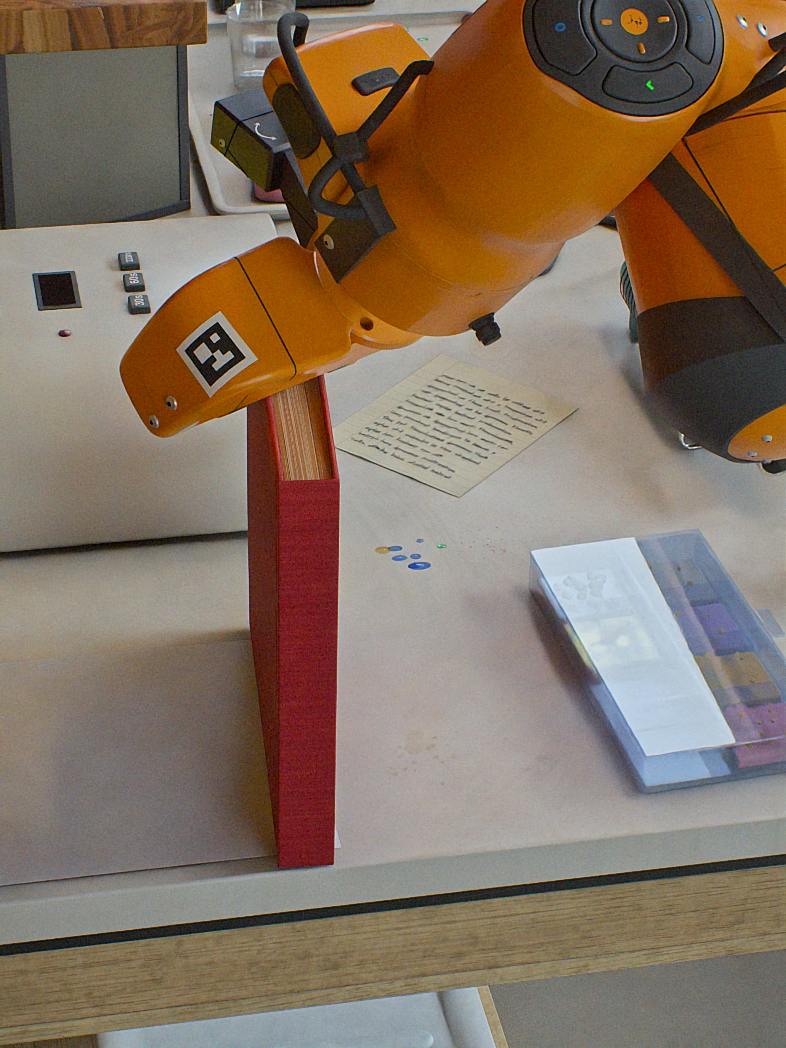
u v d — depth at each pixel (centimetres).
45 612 130.3
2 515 132.6
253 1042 171.7
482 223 91.3
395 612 131.1
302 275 101.3
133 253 142.0
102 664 126.5
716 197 91.4
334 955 124.9
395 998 175.7
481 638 129.4
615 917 127.3
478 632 129.8
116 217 166.9
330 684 108.4
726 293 90.5
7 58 156.2
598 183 88.5
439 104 89.8
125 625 129.5
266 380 99.1
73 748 120.8
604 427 147.5
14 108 158.2
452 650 128.4
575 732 123.0
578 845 116.5
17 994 122.1
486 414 148.3
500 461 143.9
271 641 111.5
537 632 130.0
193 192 172.5
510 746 121.9
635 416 148.7
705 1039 231.0
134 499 133.7
